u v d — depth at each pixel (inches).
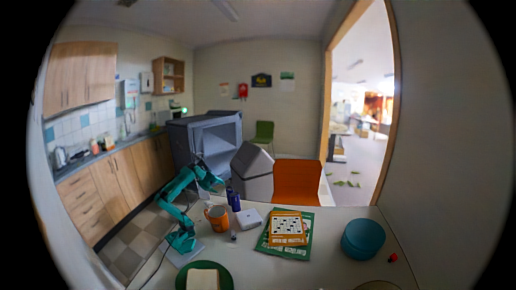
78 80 18.55
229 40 105.56
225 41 106.36
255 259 17.53
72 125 23.64
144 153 58.12
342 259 16.56
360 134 206.12
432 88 12.81
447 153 10.80
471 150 6.26
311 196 47.84
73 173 18.34
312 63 105.23
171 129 63.65
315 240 20.72
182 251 15.90
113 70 36.73
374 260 14.96
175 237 15.03
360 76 222.44
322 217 25.78
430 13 6.49
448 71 8.44
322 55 100.86
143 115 73.35
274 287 13.36
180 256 15.53
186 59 105.42
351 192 80.59
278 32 94.15
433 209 11.97
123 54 45.52
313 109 116.82
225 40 105.20
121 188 42.92
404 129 21.58
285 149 130.56
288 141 128.00
